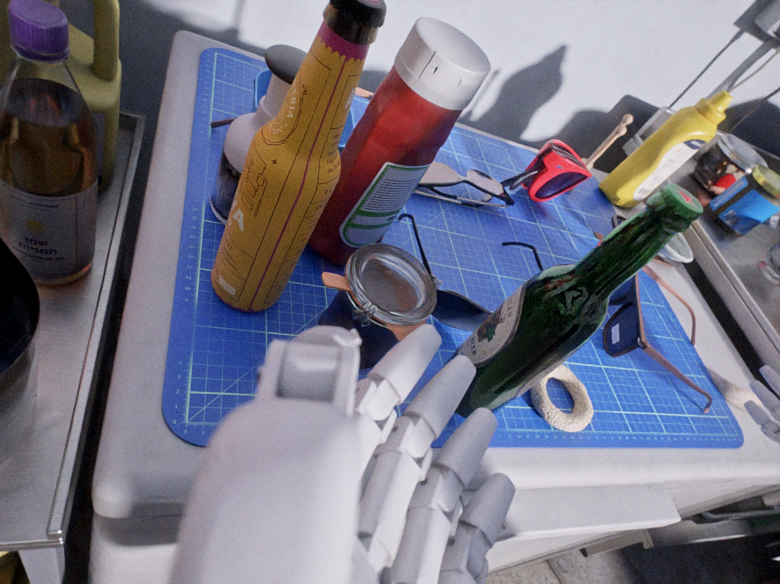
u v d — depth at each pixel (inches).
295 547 2.02
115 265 22.33
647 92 35.30
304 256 16.89
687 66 34.06
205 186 16.81
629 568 56.01
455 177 22.16
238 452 2.25
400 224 20.17
